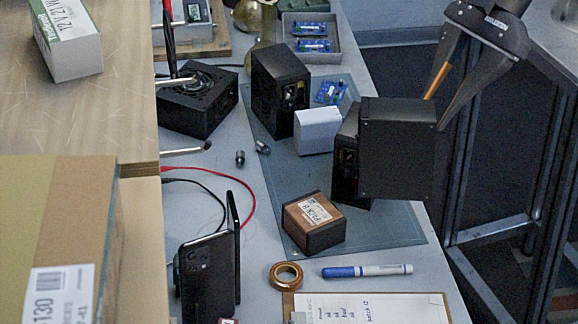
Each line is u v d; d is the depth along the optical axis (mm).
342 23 1847
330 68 1711
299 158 1487
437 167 2782
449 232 2281
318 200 1337
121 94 943
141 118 908
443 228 2283
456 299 1237
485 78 1187
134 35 1040
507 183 2718
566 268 2287
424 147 1197
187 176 1456
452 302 1233
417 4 3301
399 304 1225
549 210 1829
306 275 1276
